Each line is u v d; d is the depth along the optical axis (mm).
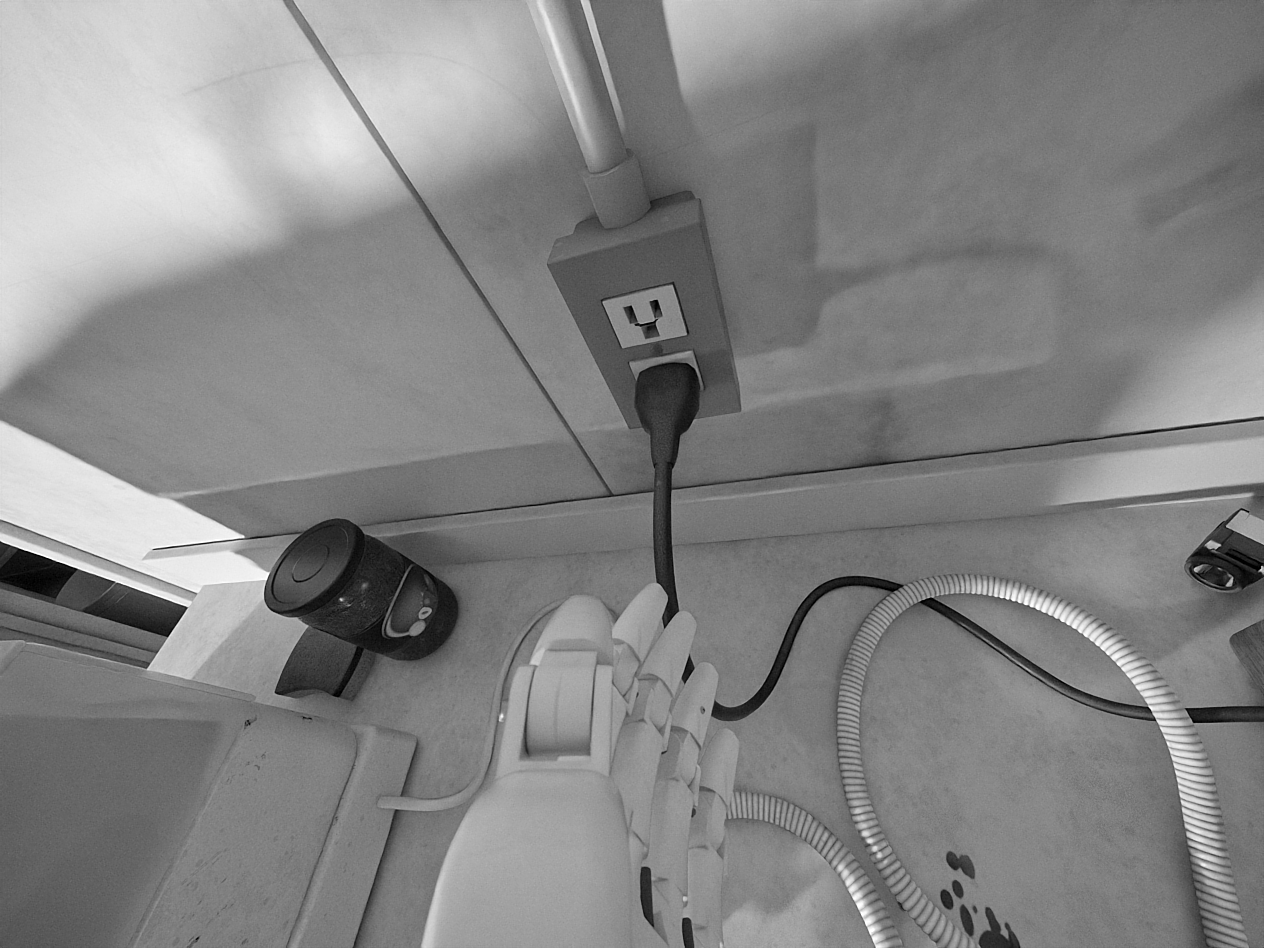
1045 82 183
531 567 511
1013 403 317
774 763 342
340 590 375
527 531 469
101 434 413
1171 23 168
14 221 257
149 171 232
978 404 320
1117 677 315
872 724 339
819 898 293
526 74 192
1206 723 290
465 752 412
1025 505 380
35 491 505
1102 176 208
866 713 344
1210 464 327
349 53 190
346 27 183
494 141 212
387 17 180
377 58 191
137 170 232
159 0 181
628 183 195
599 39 182
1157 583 339
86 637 1318
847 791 311
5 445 437
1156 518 364
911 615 374
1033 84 184
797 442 363
